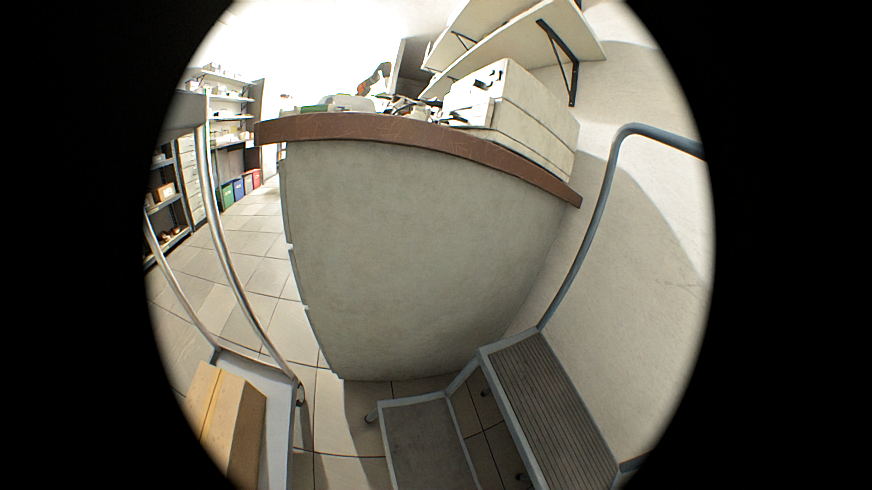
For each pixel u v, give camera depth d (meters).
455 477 0.197
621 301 0.215
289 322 0.638
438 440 0.281
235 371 0.233
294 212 0.229
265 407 0.225
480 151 0.235
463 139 0.222
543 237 0.405
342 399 0.472
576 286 0.365
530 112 0.252
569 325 0.366
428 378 0.650
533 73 0.441
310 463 0.217
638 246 0.181
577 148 0.344
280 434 0.192
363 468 0.279
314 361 0.551
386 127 0.192
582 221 0.355
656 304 0.119
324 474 0.208
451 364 0.615
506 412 0.200
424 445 0.265
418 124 0.200
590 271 0.323
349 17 1.237
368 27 1.600
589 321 0.301
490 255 0.378
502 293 0.462
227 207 1.158
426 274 0.356
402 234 0.302
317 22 1.123
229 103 0.858
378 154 0.232
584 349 0.295
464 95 0.367
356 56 2.702
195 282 0.381
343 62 2.936
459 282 0.391
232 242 0.831
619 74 0.130
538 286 0.515
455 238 0.333
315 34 1.419
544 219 0.375
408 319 0.410
